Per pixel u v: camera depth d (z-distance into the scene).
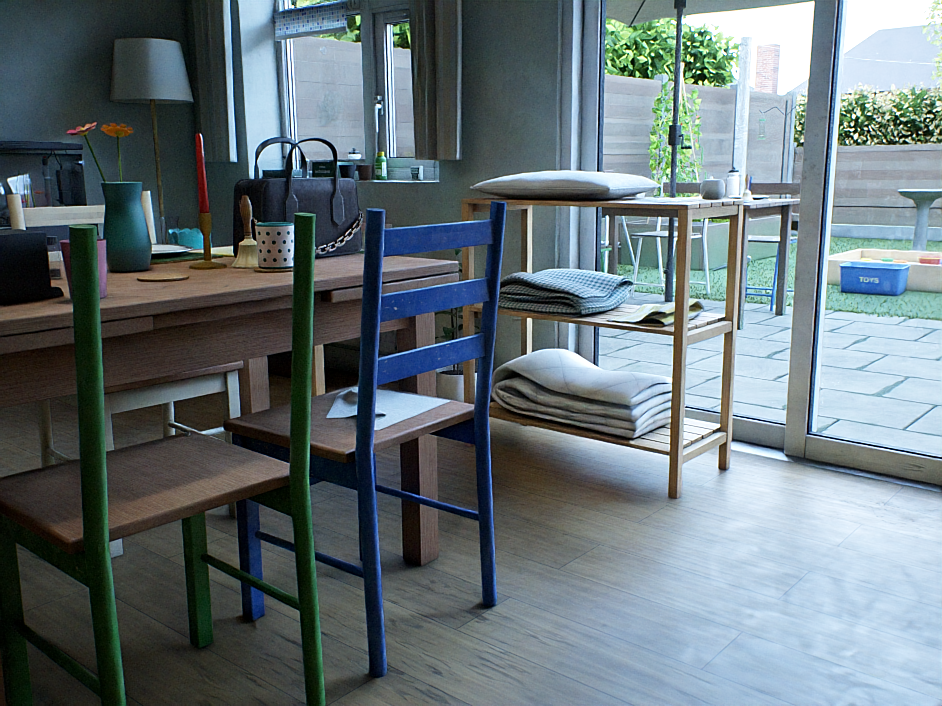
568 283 2.932
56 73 4.314
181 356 1.699
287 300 1.822
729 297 2.847
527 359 3.100
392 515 2.596
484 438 1.992
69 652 1.892
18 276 1.558
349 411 1.984
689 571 2.229
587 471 2.949
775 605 2.059
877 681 1.763
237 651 1.885
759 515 2.577
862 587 2.145
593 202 2.724
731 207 2.748
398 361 1.732
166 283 1.805
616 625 1.973
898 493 2.742
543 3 3.370
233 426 1.911
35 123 4.268
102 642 1.341
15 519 1.447
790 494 2.737
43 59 4.262
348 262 2.163
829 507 2.634
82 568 1.356
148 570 2.264
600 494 2.745
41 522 1.393
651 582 2.172
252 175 4.670
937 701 1.700
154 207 4.770
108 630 1.341
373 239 1.596
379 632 1.768
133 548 2.395
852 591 2.125
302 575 1.606
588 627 1.966
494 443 3.251
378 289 1.626
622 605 2.061
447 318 3.930
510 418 3.068
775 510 2.613
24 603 2.106
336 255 2.311
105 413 2.271
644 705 1.686
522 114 3.508
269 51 4.659
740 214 2.793
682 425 2.671
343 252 2.322
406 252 1.675
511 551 2.349
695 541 2.404
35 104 4.258
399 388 2.214
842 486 2.802
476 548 2.369
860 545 2.376
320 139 2.205
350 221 2.323
